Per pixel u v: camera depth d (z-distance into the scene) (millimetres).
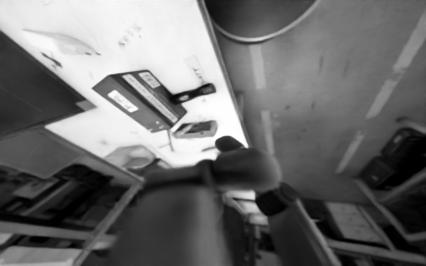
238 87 1008
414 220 1914
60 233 520
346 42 699
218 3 514
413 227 1850
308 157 1518
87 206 3264
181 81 258
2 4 209
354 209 2184
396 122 995
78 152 634
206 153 413
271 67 858
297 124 1179
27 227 455
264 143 1467
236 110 290
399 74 765
